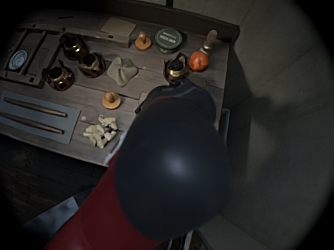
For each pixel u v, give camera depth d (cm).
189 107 13.6
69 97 57.1
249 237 68.2
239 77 94.1
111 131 55.3
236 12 55.8
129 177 9.4
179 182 8.3
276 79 83.0
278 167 67.2
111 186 11.1
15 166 127.3
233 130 124.1
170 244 117.0
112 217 11.0
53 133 52.9
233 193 99.8
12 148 130.8
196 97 19.2
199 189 8.4
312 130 53.5
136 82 60.6
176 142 9.2
